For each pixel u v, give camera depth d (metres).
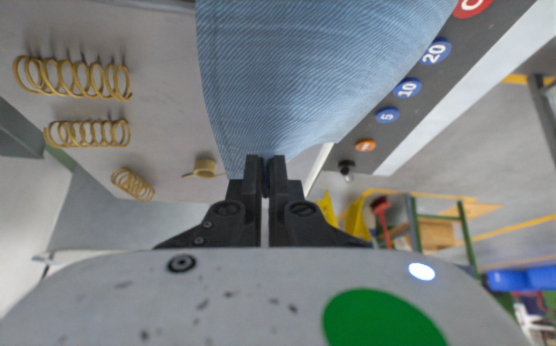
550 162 2.186
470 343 0.055
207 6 0.148
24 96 0.212
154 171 0.313
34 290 0.065
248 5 0.148
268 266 0.070
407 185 2.622
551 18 0.278
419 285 0.067
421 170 2.355
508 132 1.868
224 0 0.148
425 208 3.129
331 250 0.077
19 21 0.160
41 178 0.913
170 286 0.063
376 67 0.163
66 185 1.036
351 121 0.246
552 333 5.868
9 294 0.848
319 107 0.147
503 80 1.483
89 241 0.635
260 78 0.147
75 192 0.699
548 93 1.382
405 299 0.062
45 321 0.057
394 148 0.378
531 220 3.329
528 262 5.314
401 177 2.481
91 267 0.070
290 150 0.156
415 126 0.334
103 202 0.667
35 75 0.193
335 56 0.146
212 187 0.348
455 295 0.065
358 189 2.739
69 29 0.161
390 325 0.056
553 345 5.810
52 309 0.060
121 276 0.067
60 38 0.167
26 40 0.170
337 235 0.103
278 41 0.145
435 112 0.395
